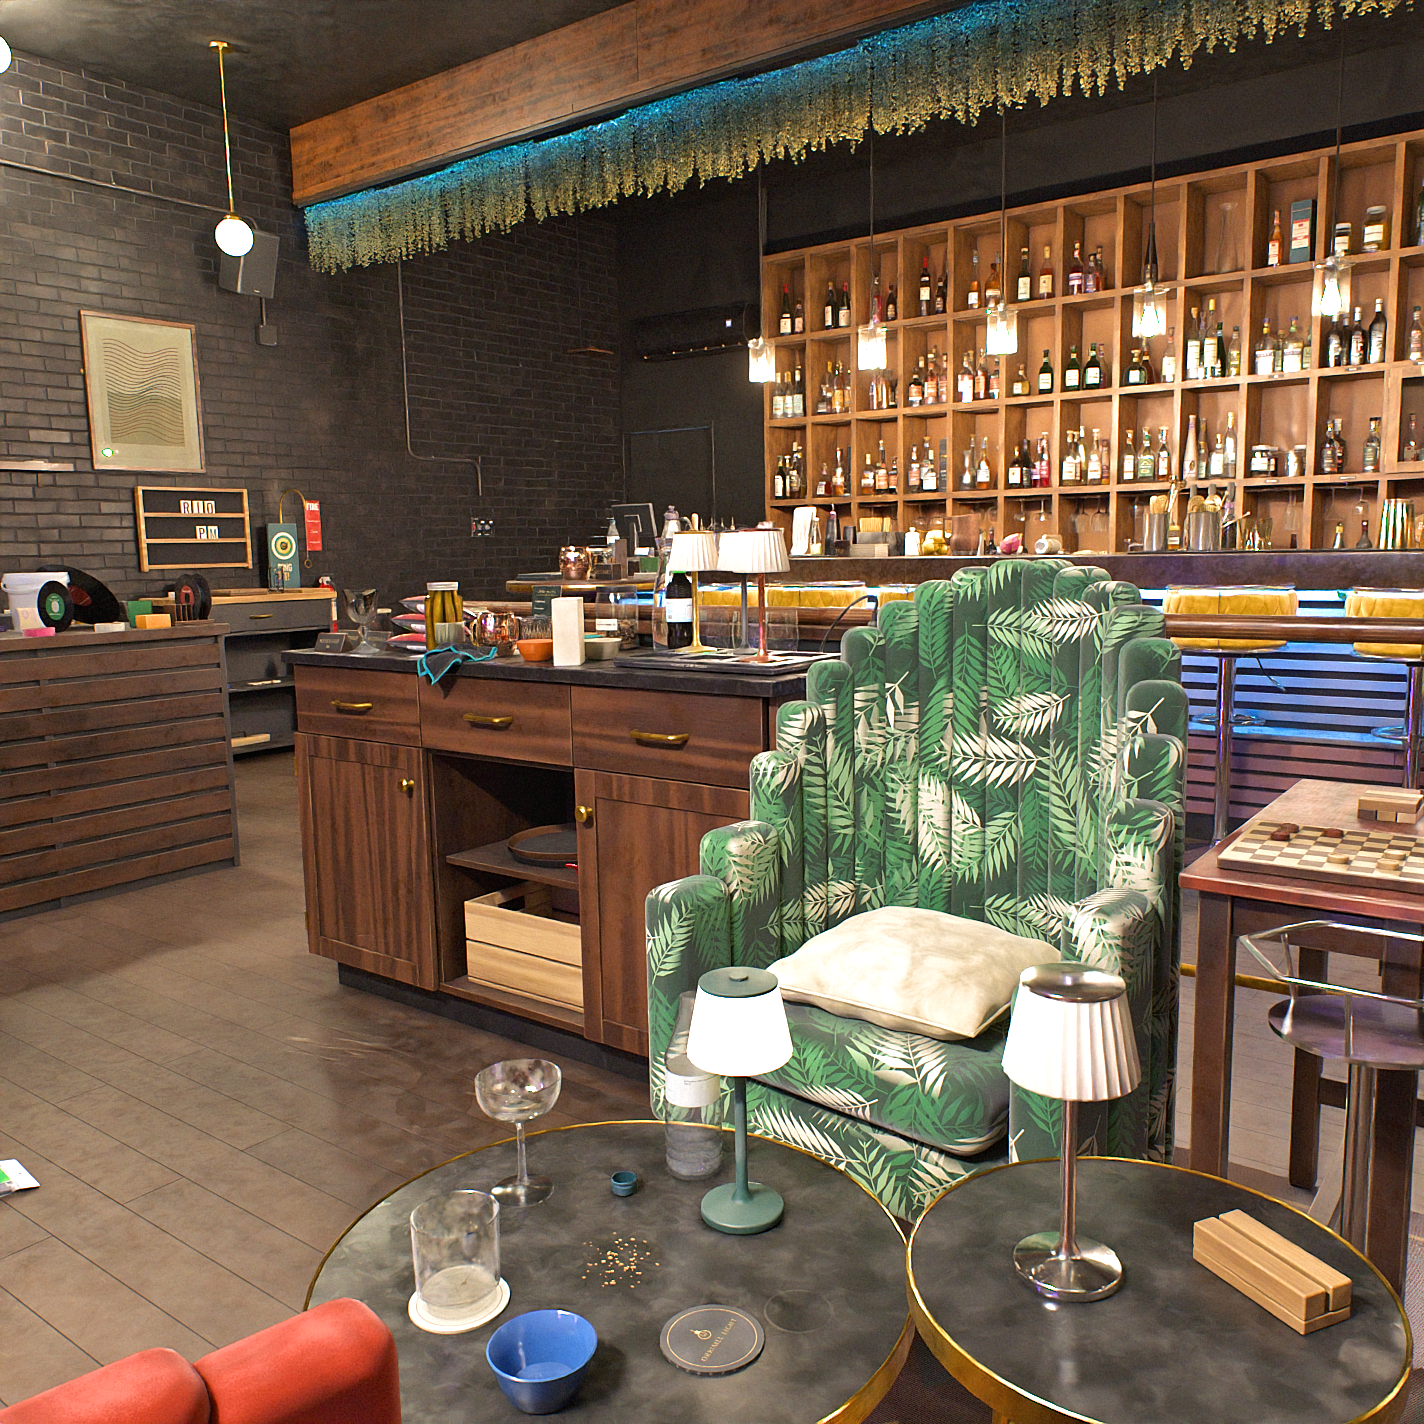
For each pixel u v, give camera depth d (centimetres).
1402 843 159.0
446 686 275.4
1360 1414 86.4
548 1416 100.5
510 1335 105.8
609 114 583.7
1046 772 203.4
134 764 415.3
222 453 687.2
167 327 655.7
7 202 589.2
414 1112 249.6
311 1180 223.4
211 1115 250.1
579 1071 267.6
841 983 178.3
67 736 398.1
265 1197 217.9
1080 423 733.1
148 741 418.7
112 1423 74.3
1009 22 454.9
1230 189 664.8
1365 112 629.3
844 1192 134.1
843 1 487.7
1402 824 175.9
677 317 888.3
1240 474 651.3
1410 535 431.0
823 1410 100.5
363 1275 120.6
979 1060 164.8
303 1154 233.2
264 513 710.6
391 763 290.8
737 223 867.9
